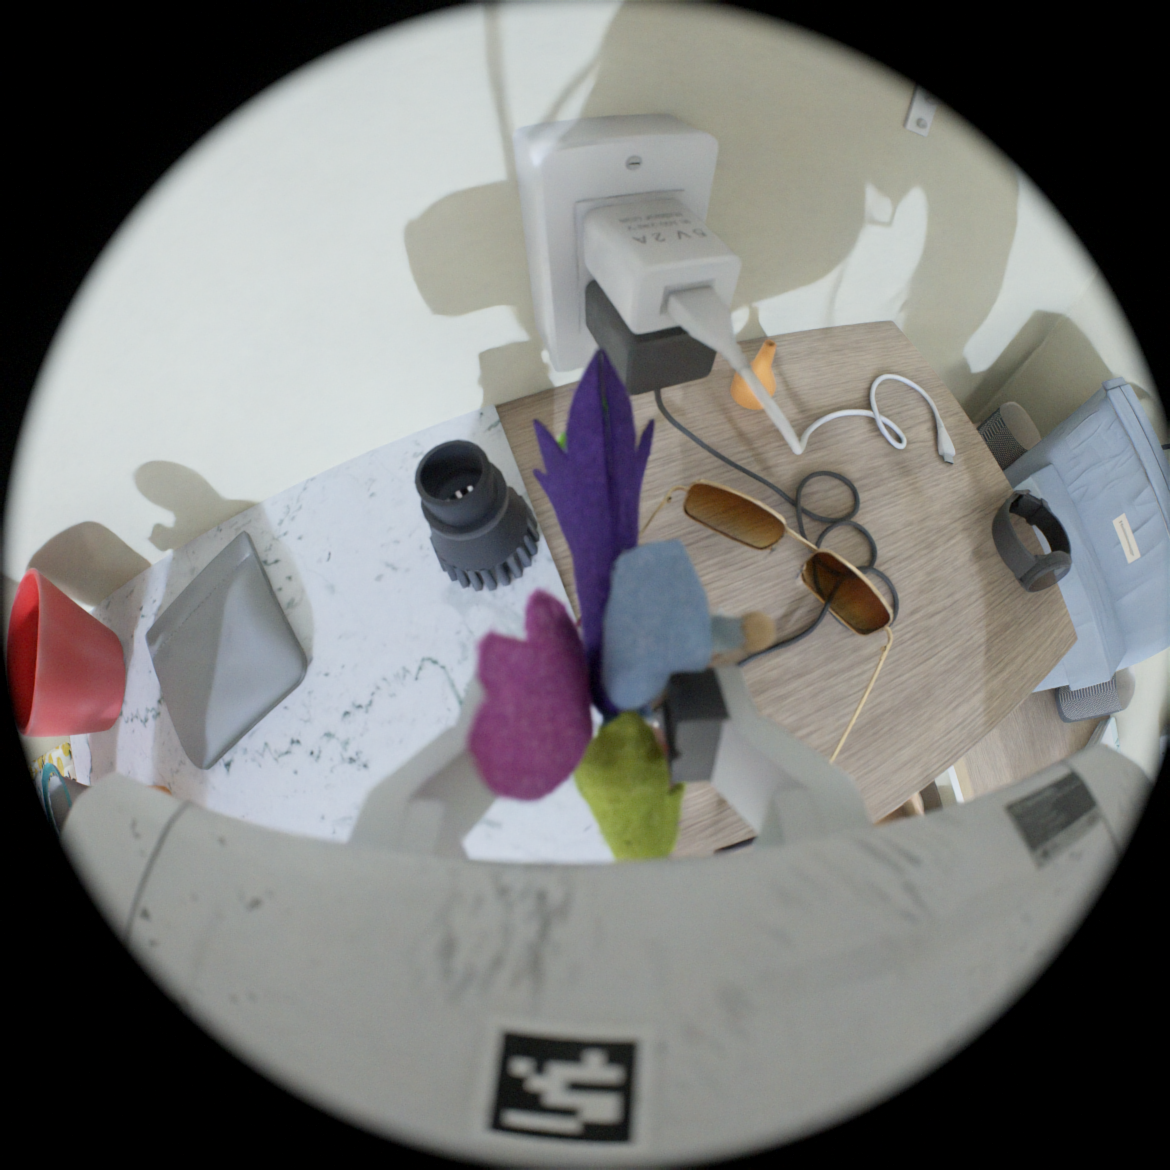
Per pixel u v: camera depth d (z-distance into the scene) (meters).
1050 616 0.226
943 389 0.283
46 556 0.153
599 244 0.135
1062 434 0.315
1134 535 0.242
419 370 0.219
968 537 0.243
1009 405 0.436
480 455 0.175
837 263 0.234
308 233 0.124
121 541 0.199
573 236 0.145
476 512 0.180
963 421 0.274
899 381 0.282
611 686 0.088
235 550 0.229
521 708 0.067
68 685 0.145
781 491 0.246
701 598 0.082
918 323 0.319
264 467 0.225
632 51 0.091
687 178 0.131
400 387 0.224
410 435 0.260
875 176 0.164
